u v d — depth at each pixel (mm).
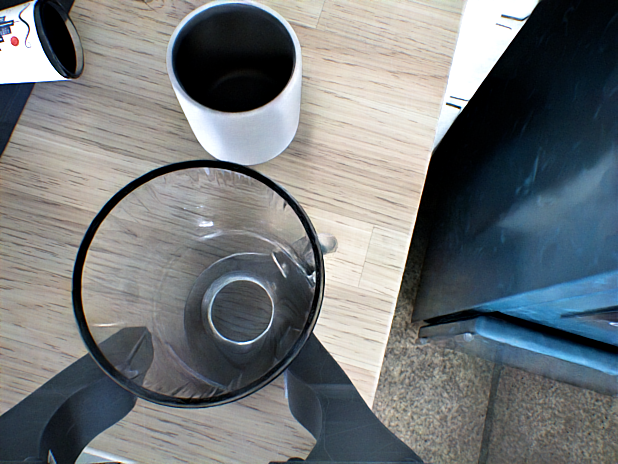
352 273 304
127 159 317
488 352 878
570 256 477
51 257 299
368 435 142
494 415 1101
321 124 328
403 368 1117
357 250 308
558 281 486
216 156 314
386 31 348
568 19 659
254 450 277
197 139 322
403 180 321
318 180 318
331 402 153
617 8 529
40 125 320
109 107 325
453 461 1072
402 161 324
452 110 664
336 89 335
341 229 311
